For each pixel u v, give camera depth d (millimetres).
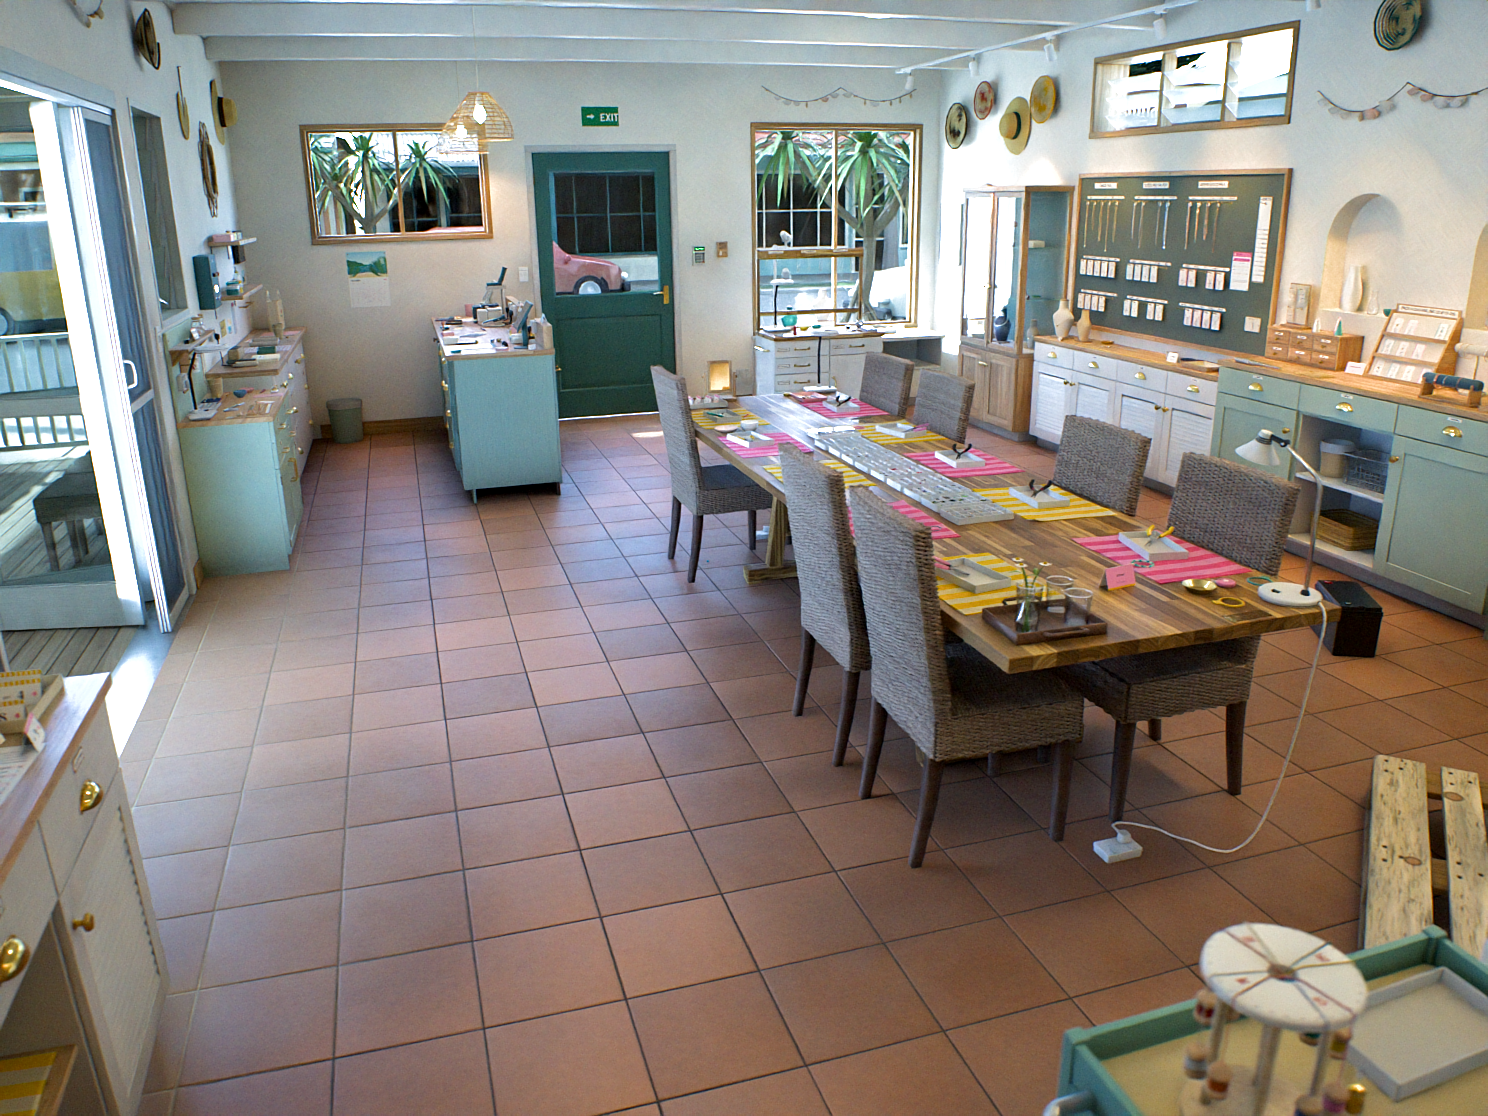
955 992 2565
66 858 1888
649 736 3828
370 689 4222
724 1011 2518
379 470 7683
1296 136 5777
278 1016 2504
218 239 6682
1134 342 7317
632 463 7757
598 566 5602
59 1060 1859
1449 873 2713
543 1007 2536
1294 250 5890
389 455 8135
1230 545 3279
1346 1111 1127
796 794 3442
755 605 5038
